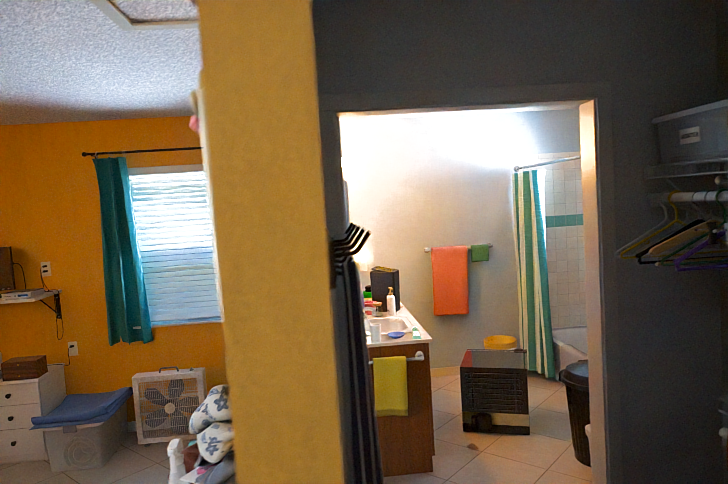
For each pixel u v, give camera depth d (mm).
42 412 3954
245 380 584
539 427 4011
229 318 578
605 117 2053
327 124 1967
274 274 579
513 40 2018
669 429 2175
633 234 2108
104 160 4205
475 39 2006
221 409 1326
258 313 580
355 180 5108
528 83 2034
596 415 2210
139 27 2178
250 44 561
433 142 5148
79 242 4292
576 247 5328
